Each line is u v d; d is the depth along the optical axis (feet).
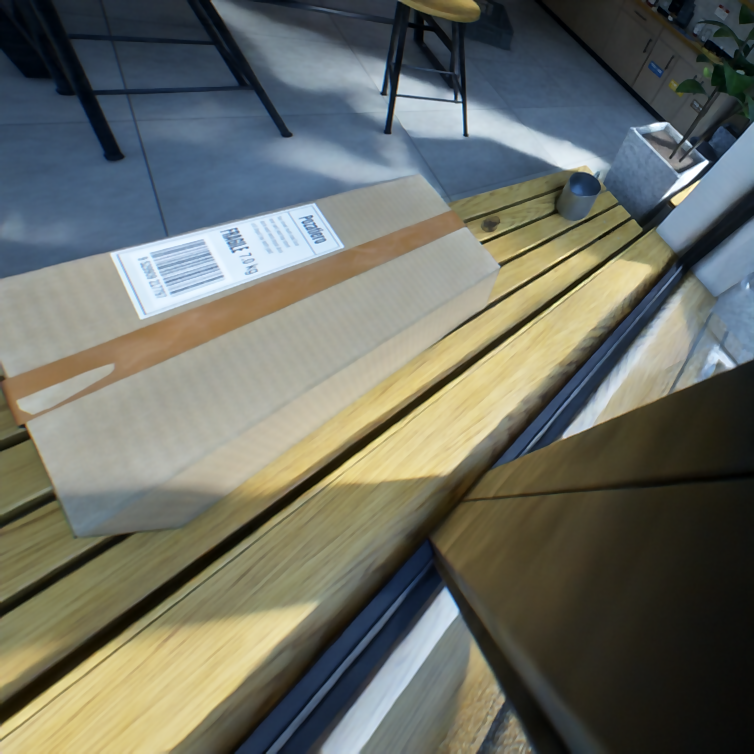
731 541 0.177
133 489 0.762
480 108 5.462
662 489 0.267
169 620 0.888
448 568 0.726
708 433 0.281
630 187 4.482
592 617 0.213
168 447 0.823
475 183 4.244
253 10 4.278
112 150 2.438
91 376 0.833
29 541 0.900
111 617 0.888
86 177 2.324
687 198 3.093
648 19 8.930
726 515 0.194
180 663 0.859
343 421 1.367
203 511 1.058
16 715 0.736
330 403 1.229
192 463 0.826
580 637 0.207
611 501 0.318
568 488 0.444
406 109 4.514
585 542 0.294
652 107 9.649
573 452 0.565
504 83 6.486
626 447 0.398
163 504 0.853
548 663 0.210
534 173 5.030
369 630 0.979
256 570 1.002
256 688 0.887
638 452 0.360
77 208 2.195
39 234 2.031
